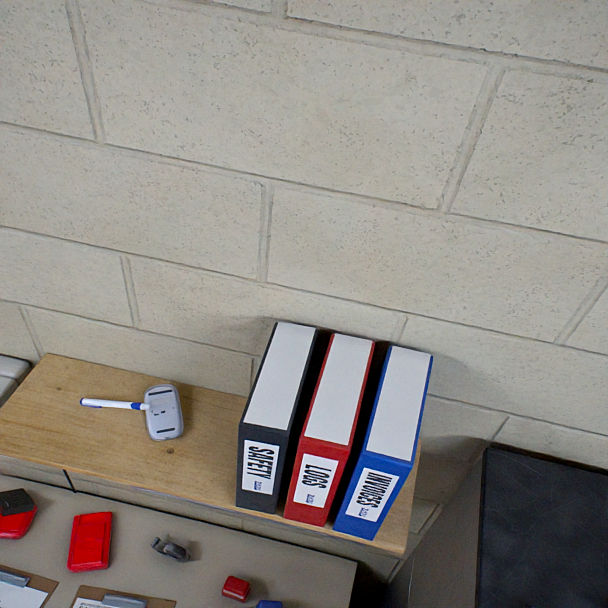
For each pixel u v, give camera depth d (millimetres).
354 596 1899
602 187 647
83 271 958
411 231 748
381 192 714
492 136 630
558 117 600
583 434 990
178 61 646
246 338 999
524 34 551
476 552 918
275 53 614
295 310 915
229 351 1039
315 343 910
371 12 565
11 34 669
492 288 791
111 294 989
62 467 1020
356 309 882
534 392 936
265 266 856
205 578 1571
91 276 964
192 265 889
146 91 682
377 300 857
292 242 808
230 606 1530
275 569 1601
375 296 852
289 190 742
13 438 1040
